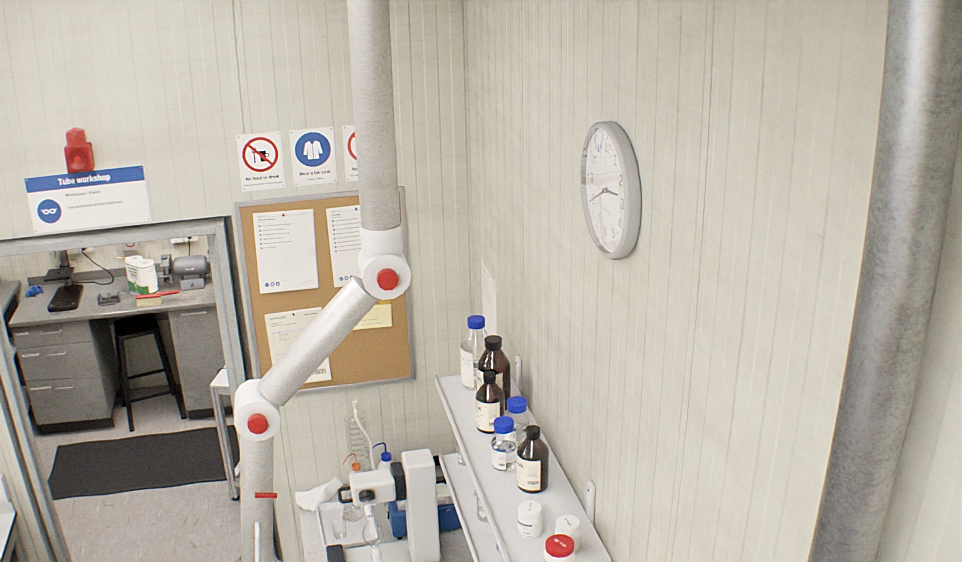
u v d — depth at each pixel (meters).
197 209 3.059
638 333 1.813
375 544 3.255
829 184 1.101
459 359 3.515
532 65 2.347
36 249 2.963
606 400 2.049
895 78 0.779
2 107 2.766
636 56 1.667
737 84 1.305
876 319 0.857
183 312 5.393
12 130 2.801
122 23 2.775
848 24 1.016
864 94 1.005
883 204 0.822
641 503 1.883
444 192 3.255
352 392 3.456
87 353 5.332
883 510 0.939
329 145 3.090
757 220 1.295
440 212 3.278
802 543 1.236
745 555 1.419
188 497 4.944
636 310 1.811
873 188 0.837
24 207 2.902
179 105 2.918
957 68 0.753
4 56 2.710
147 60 2.838
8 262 5.559
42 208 2.917
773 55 1.194
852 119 1.035
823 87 1.087
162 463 5.242
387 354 3.422
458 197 3.274
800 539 1.241
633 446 1.902
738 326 1.386
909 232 0.812
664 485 1.747
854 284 1.069
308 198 3.128
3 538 3.123
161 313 5.896
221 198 3.066
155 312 5.320
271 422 1.911
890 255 0.829
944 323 0.905
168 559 4.437
